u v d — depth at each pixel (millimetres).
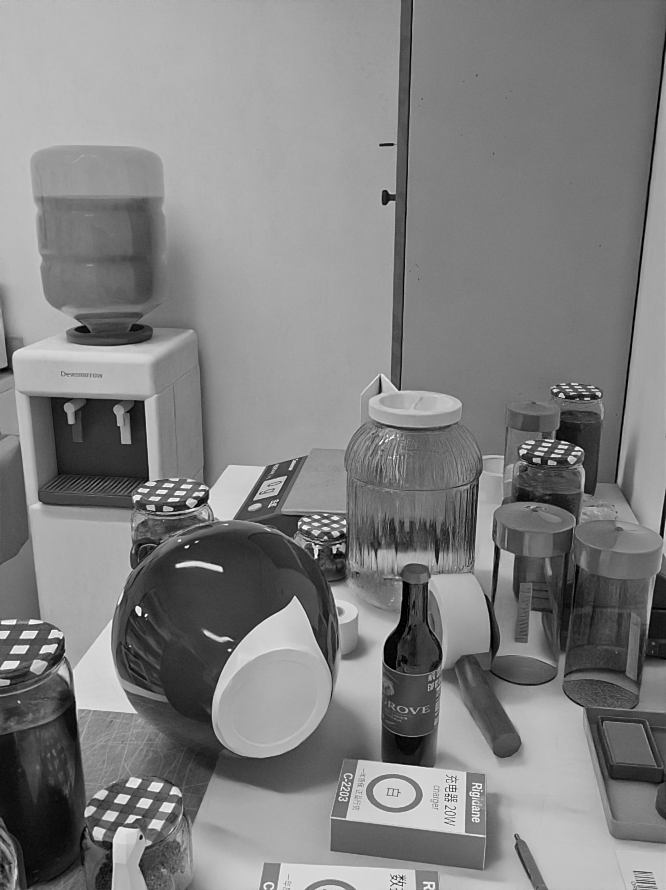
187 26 1858
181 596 731
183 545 772
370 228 1937
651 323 1378
